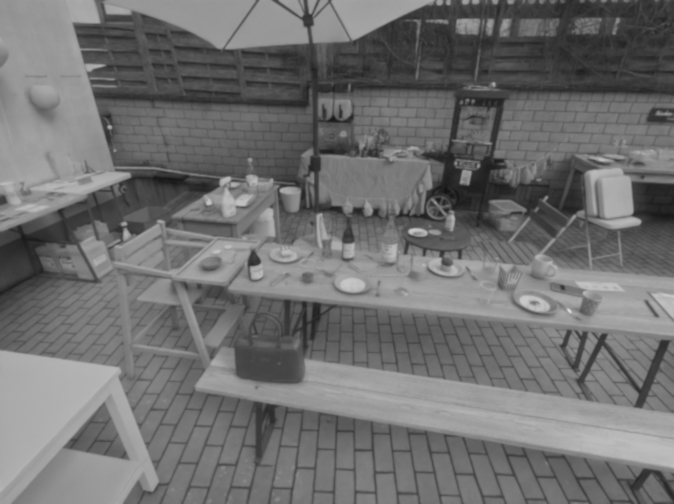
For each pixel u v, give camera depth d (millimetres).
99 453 1687
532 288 1651
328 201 4546
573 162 4510
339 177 4425
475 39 4199
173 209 4702
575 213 4733
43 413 1075
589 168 4164
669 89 4045
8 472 916
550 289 1645
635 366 2234
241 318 2323
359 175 4367
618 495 1543
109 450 1700
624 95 4177
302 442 1749
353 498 1520
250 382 1494
